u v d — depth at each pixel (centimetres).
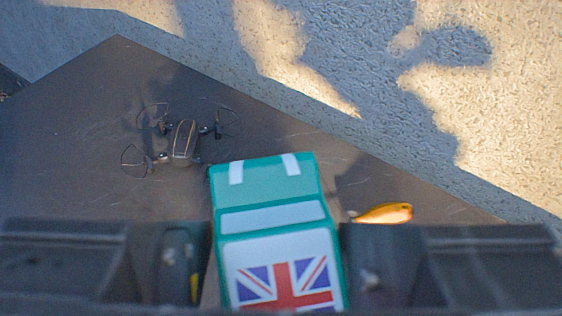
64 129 58.0
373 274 9.8
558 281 5.9
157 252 8.4
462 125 60.1
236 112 64.0
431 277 6.3
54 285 5.7
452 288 5.9
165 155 53.0
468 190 67.4
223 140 59.7
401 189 56.7
